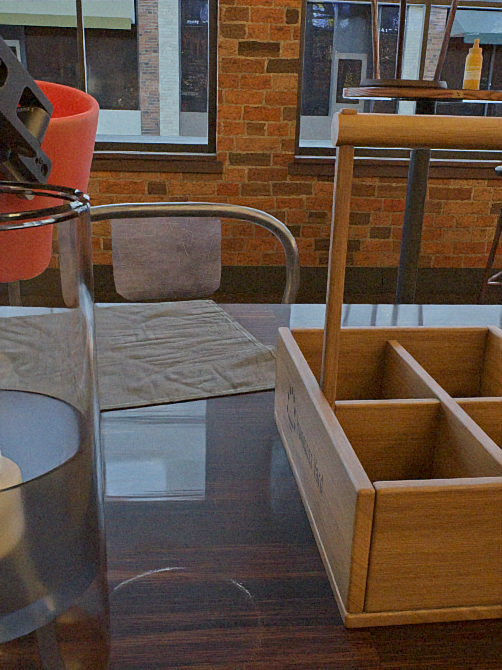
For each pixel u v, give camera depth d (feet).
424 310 2.488
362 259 12.018
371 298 11.906
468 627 0.965
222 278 11.902
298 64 10.842
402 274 9.332
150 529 1.163
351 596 0.933
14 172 1.040
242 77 10.836
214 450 1.436
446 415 1.207
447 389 1.598
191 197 11.402
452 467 1.184
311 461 1.159
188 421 1.563
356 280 12.123
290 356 1.359
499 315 2.456
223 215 3.907
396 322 2.338
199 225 3.908
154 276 3.900
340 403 1.213
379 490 0.883
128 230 3.793
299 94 11.400
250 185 11.418
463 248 12.109
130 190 11.279
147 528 1.166
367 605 0.942
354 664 0.894
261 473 1.352
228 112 10.996
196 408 1.631
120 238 3.786
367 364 1.551
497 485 0.903
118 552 1.102
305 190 11.525
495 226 12.022
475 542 0.927
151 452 1.419
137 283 3.875
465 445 1.130
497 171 9.166
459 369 1.584
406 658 0.907
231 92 10.898
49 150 1.131
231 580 1.045
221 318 2.309
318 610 0.988
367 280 12.140
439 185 11.691
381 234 11.895
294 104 11.041
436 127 1.049
